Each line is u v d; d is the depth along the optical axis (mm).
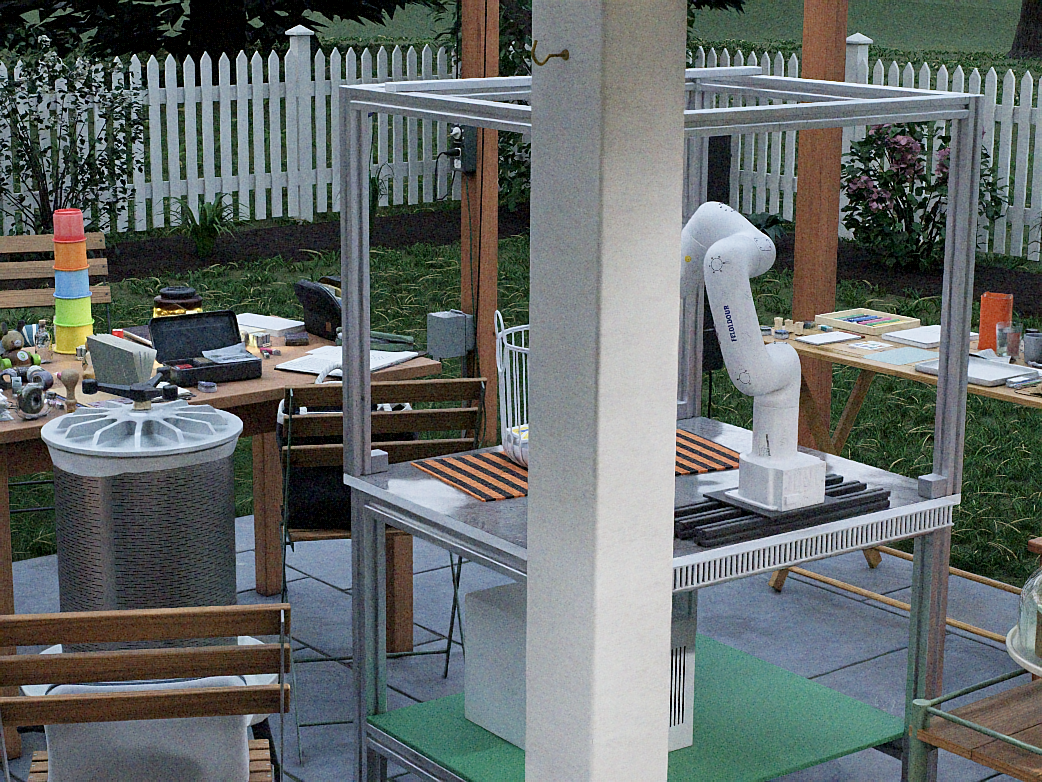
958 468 3762
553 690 2275
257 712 2940
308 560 5710
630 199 2123
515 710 3807
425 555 5764
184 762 3041
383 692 3973
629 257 2137
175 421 3583
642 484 2210
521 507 3664
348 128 3714
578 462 2185
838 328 5461
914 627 3842
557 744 2283
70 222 4796
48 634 2769
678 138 2151
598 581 2195
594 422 2155
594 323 2132
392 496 3753
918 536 3803
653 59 2108
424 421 4265
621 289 2138
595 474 2167
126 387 3592
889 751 3939
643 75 2103
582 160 2112
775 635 5128
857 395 5517
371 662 3942
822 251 5806
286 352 4901
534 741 2316
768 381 3448
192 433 3569
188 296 4765
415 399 4218
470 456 4000
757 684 4143
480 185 6684
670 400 2214
